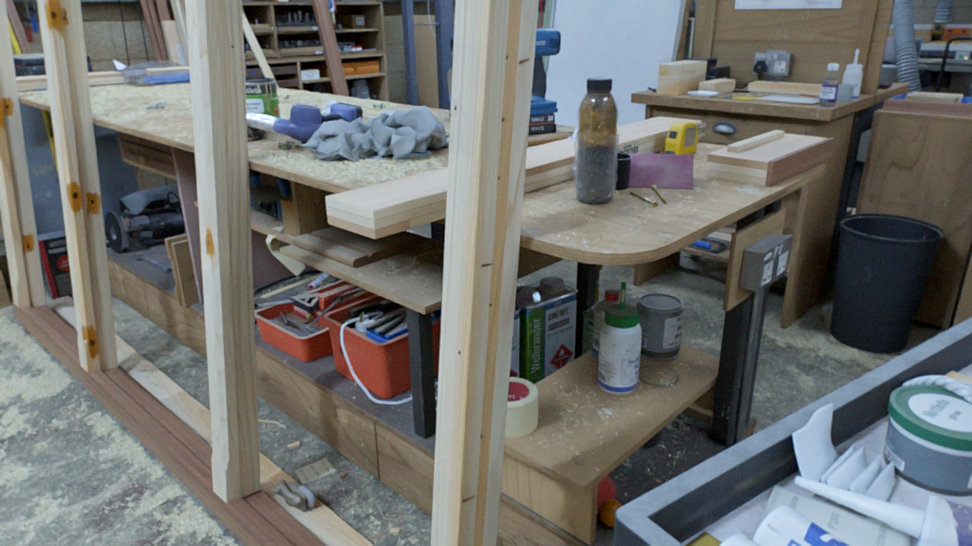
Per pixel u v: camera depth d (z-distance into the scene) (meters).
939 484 0.586
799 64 2.760
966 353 0.796
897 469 0.612
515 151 0.926
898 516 0.528
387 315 1.866
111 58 4.186
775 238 1.382
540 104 1.710
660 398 1.453
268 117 1.616
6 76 2.526
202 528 1.664
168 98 2.484
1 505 1.759
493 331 0.994
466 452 1.007
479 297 0.944
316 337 1.927
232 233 1.490
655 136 1.488
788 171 1.259
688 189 1.207
